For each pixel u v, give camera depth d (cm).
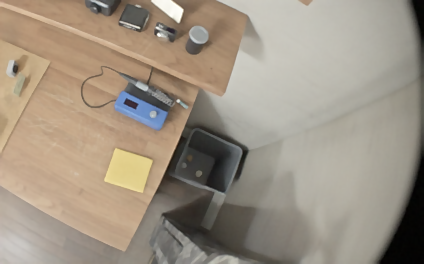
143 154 86.5
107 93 92.8
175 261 84.2
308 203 63.7
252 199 104.3
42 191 83.3
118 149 86.4
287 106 77.8
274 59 61.8
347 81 50.9
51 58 97.1
